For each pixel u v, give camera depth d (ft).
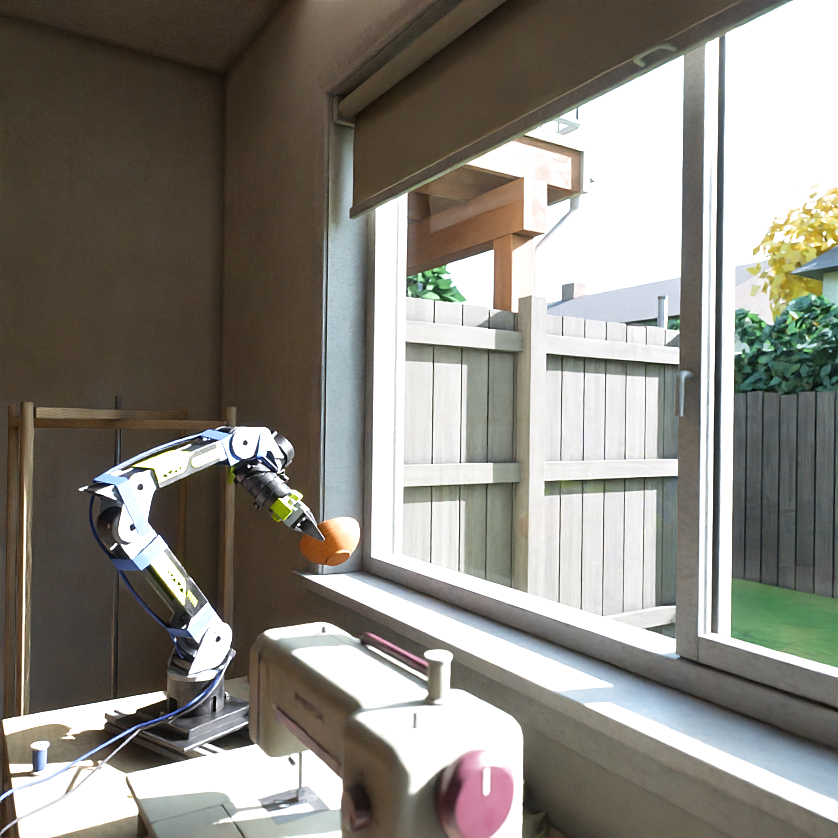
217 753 3.725
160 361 7.389
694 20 2.955
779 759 2.536
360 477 5.652
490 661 3.544
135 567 3.775
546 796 3.398
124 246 7.200
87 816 3.315
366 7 5.023
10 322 6.679
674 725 2.813
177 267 7.474
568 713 3.078
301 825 2.803
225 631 4.151
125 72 7.197
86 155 7.013
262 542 6.585
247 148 7.075
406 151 4.854
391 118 5.029
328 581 5.267
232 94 7.491
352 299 5.607
